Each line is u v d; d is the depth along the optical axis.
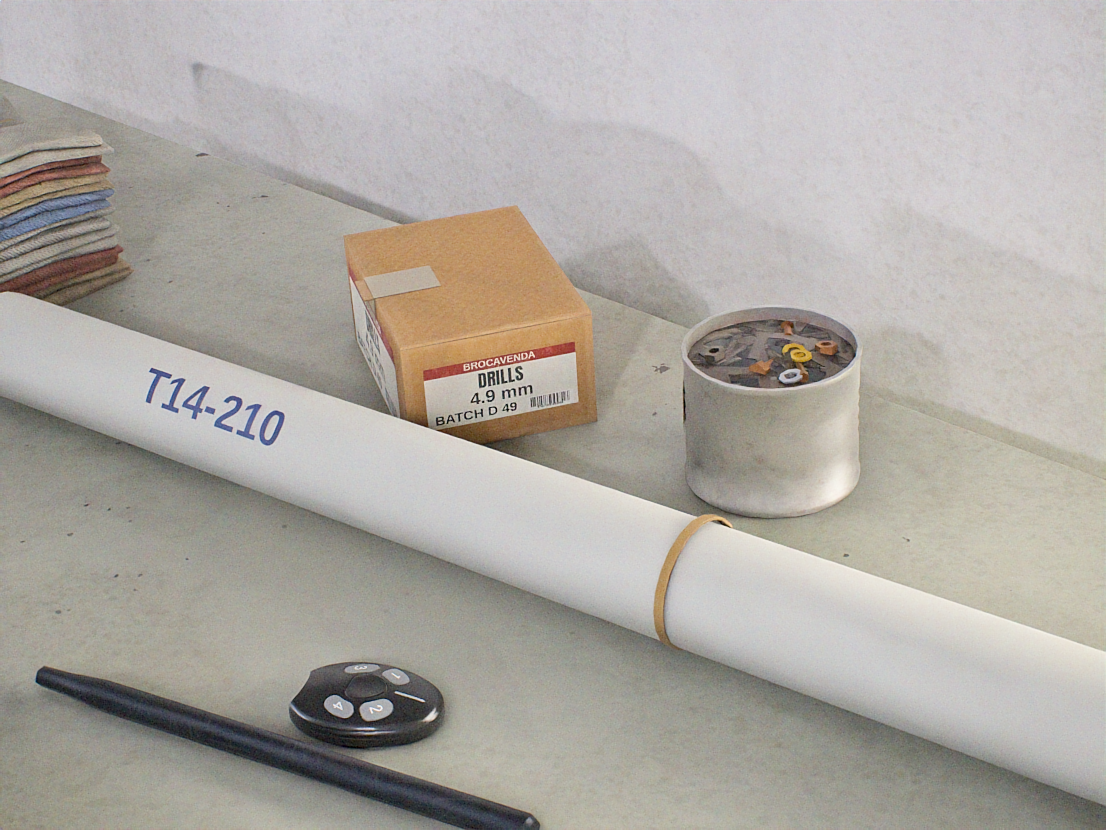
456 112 1.320
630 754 0.742
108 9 1.542
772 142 1.148
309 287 1.077
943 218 1.088
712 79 1.160
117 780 0.746
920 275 1.114
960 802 0.710
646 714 0.761
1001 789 0.715
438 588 0.837
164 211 1.170
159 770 0.749
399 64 1.339
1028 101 1.023
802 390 0.837
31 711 0.783
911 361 1.143
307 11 1.382
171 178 1.209
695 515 0.872
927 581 0.822
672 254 1.238
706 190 1.197
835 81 1.101
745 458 0.856
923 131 1.074
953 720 0.709
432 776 0.738
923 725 0.720
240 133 1.490
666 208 1.225
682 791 0.723
